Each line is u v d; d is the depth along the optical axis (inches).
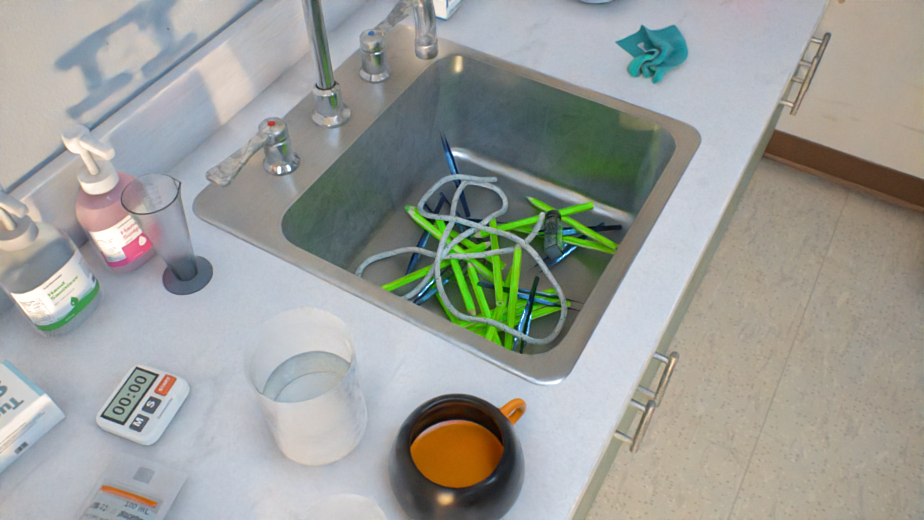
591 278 40.01
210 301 31.20
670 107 38.61
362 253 40.93
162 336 30.15
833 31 74.17
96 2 30.07
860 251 78.86
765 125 37.86
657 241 33.06
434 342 29.89
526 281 39.92
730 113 38.30
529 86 40.36
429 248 41.37
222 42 35.72
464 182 42.94
